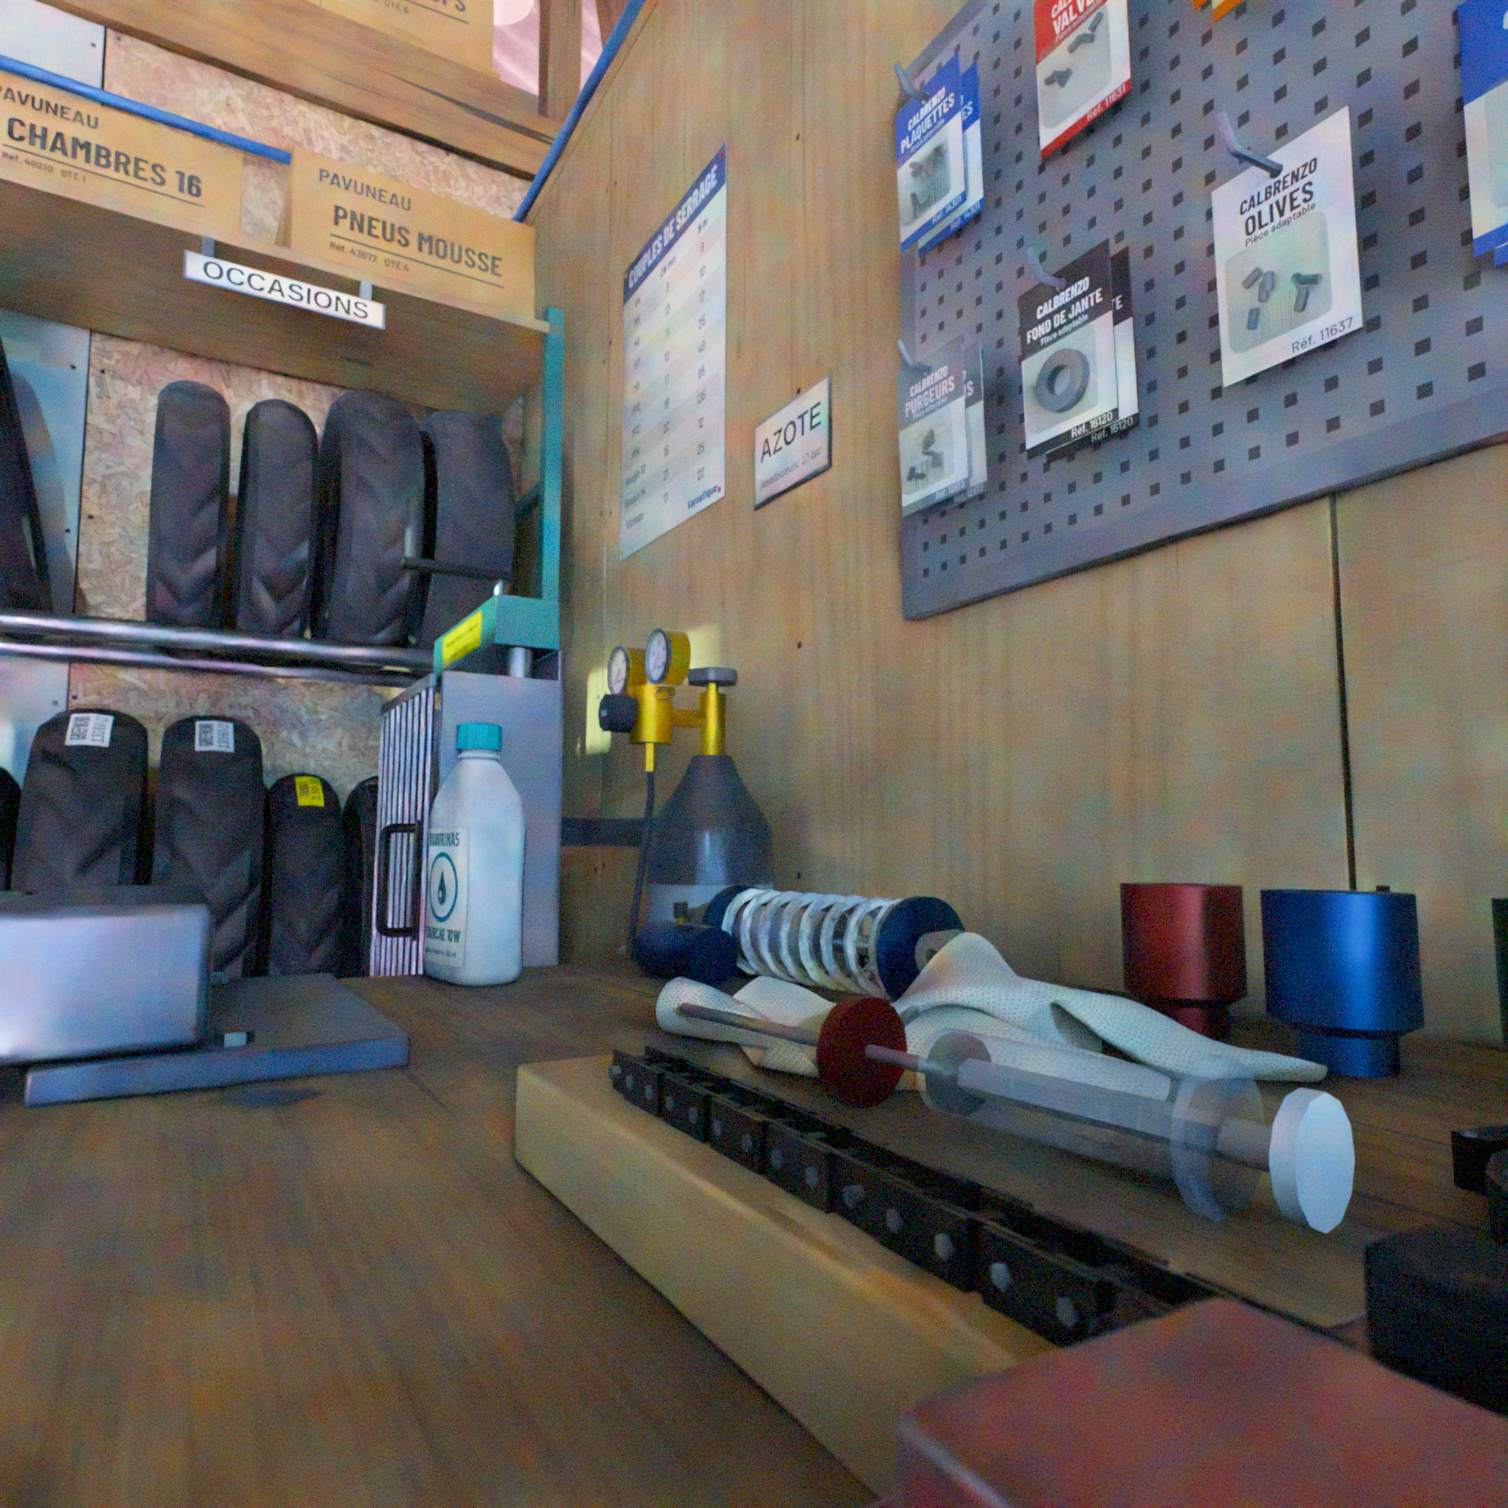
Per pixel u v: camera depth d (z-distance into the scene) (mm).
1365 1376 80
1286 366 637
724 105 1392
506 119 2186
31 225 1474
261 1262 240
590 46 4582
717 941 717
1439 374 560
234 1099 391
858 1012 382
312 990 590
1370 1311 121
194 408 1428
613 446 1696
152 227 1472
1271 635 653
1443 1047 513
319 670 1737
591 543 1765
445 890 726
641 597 1559
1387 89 595
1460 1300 113
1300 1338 85
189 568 1408
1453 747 559
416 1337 203
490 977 704
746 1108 230
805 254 1184
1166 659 721
